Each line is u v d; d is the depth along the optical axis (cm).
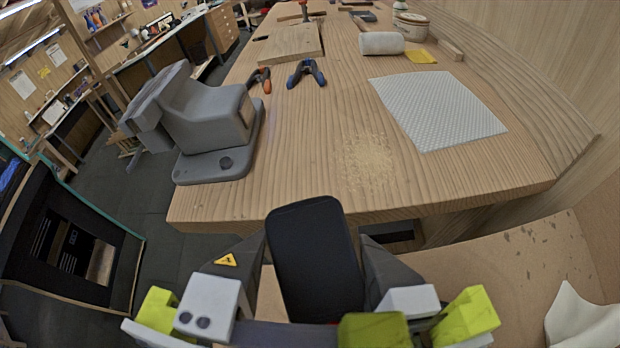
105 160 202.5
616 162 8.5
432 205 21.7
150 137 25.7
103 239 86.6
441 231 57.8
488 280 14.9
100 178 182.5
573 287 10.3
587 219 12.4
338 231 12.8
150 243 123.6
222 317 6.5
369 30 45.6
